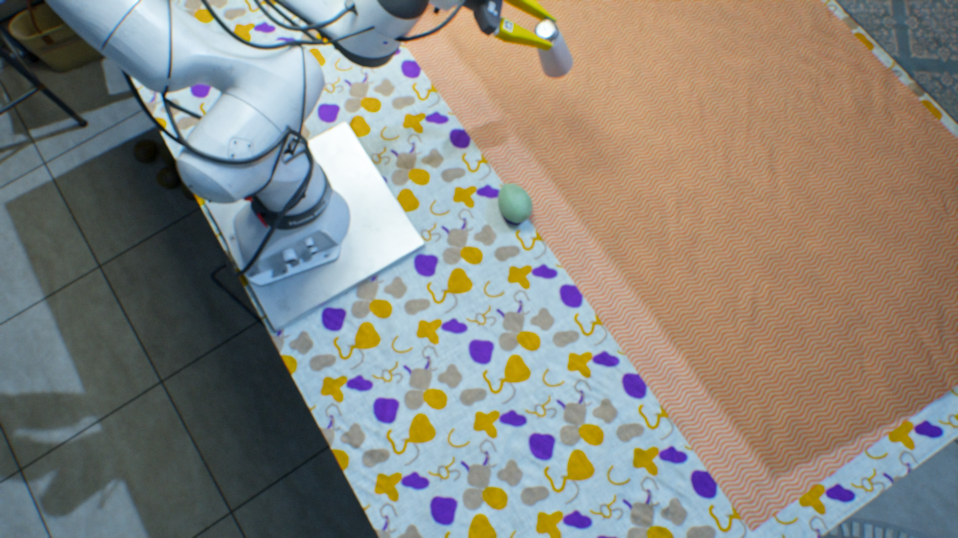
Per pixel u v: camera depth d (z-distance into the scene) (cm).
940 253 129.7
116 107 251.1
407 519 116.1
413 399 122.7
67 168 243.2
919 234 131.0
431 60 146.2
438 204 135.2
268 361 218.9
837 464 117.6
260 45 95.1
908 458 117.8
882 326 125.3
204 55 92.9
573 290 128.8
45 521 204.3
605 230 132.6
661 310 127.1
